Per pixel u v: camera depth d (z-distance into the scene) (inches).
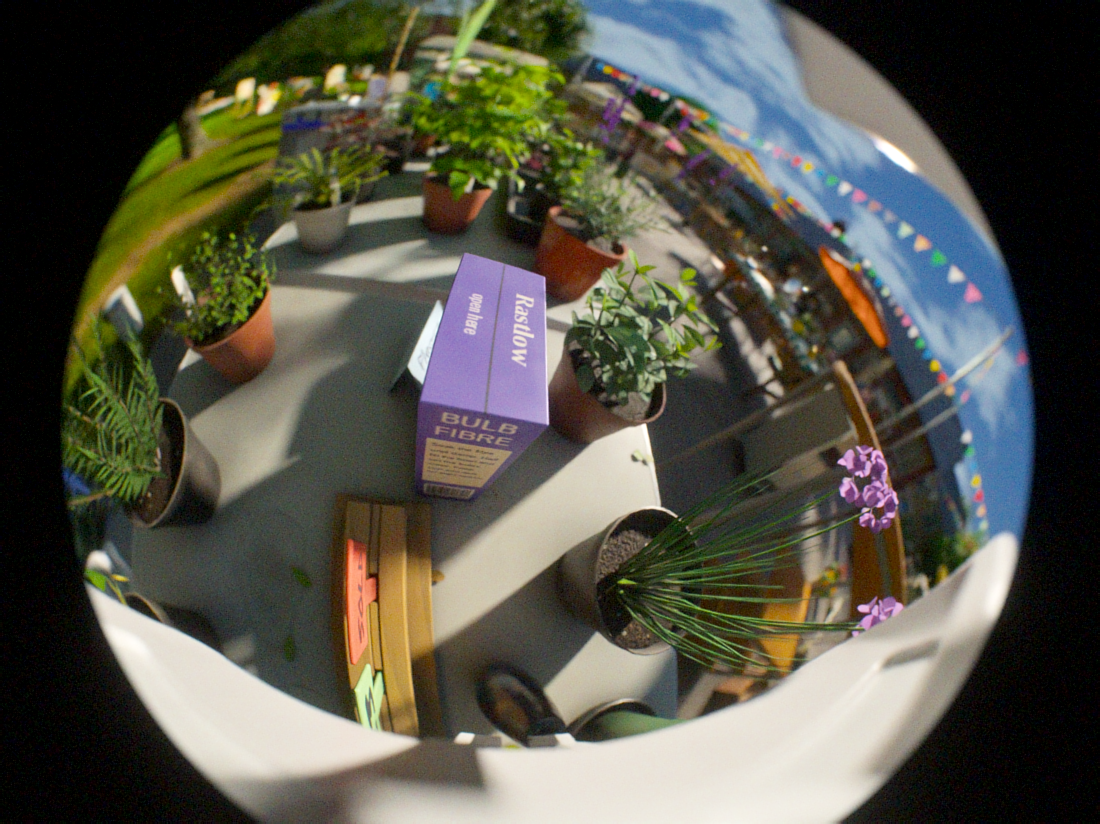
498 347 5.66
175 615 2.37
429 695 6.65
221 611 4.54
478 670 8.25
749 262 84.31
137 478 2.06
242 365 7.28
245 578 5.73
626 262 94.87
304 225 9.89
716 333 105.03
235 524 6.27
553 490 12.86
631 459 15.64
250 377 8.18
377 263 13.90
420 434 5.58
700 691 37.34
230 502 6.43
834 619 72.75
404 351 12.49
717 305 126.41
